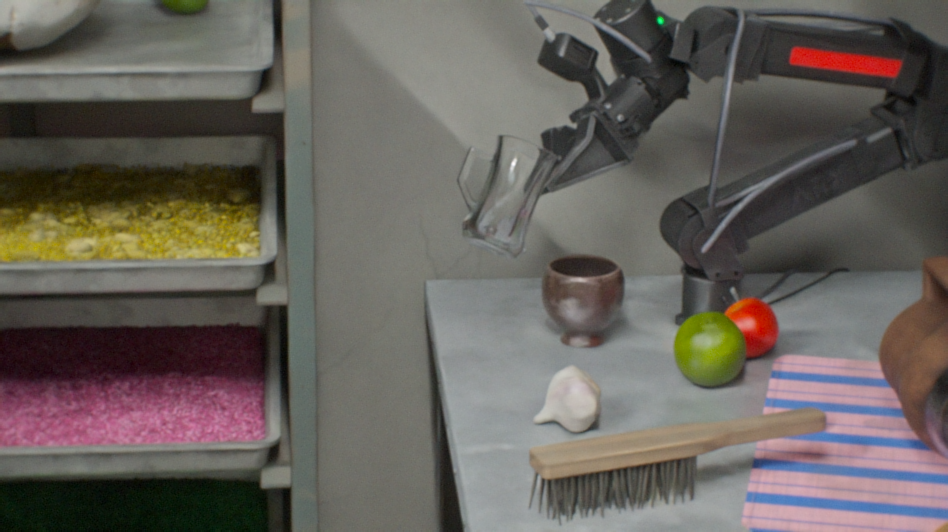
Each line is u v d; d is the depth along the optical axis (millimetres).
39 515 2548
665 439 2077
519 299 2576
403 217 2640
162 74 2104
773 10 2456
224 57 2261
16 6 2157
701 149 2643
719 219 2430
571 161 2311
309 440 2208
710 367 2308
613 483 2130
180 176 2495
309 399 2195
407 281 2665
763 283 2631
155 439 2297
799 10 2469
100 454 2219
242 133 2593
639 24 2348
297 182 2125
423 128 2608
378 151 2613
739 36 2350
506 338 2466
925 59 2446
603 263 2463
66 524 2528
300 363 2182
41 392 2411
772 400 2306
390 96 2593
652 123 2384
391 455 2734
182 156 2529
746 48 2384
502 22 2576
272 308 2558
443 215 2643
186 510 2571
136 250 2264
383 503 2753
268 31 2218
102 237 2310
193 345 2537
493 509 2078
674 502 2087
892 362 2209
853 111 2642
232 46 2301
